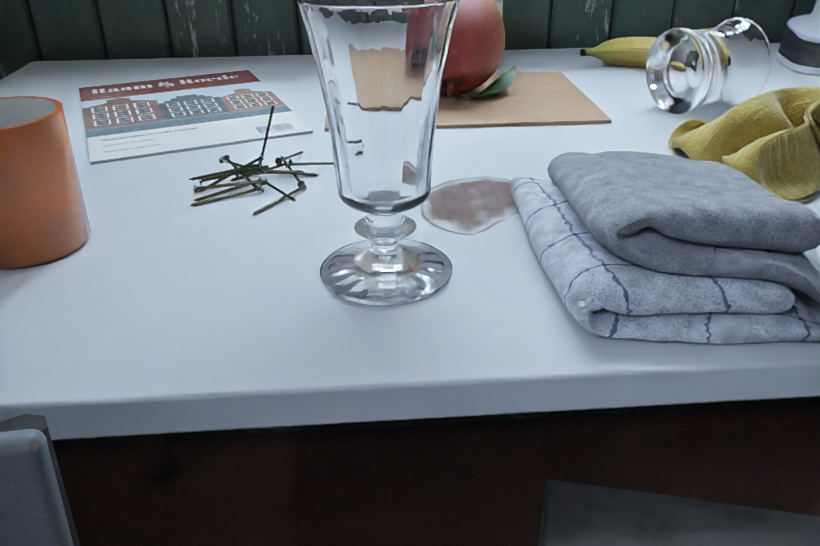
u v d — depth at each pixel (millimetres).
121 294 440
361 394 360
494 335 397
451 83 781
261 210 544
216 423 362
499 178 601
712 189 427
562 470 1310
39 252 467
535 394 369
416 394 363
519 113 754
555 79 879
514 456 1343
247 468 1321
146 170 627
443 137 700
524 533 1185
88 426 357
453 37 750
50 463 249
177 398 353
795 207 383
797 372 375
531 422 1426
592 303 380
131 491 1274
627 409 1438
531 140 690
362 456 1346
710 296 380
